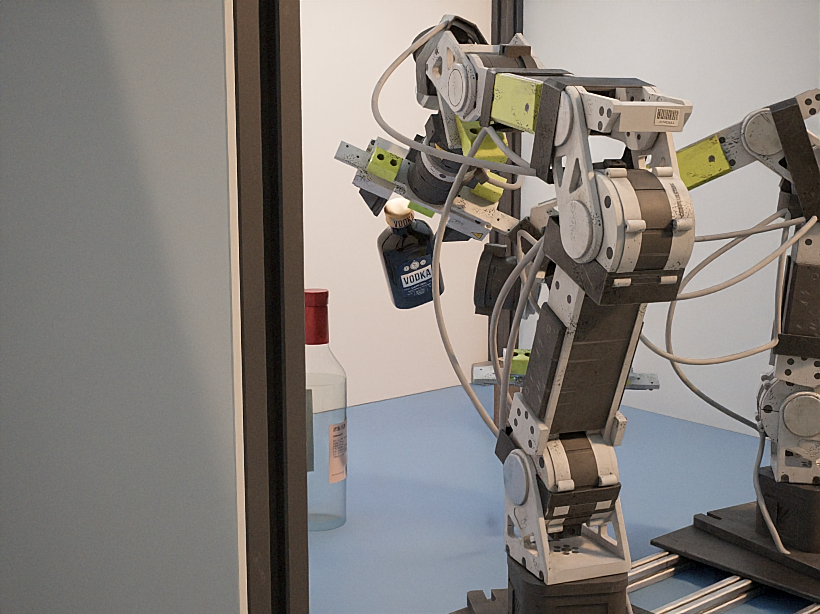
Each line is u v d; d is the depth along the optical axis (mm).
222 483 596
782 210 1096
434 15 1880
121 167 649
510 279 899
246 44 559
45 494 790
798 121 1077
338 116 1779
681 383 1776
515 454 917
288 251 590
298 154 586
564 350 849
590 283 803
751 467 1530
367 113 1815
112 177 659
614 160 828
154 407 648
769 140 1085
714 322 1718
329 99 1765
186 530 632
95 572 736
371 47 1805
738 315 1684
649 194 783
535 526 893
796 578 1088
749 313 1669
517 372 1225
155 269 630
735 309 1687
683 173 1112
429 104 1090
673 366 1141
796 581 1081
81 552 751
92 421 716
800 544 1130
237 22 554
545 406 878
